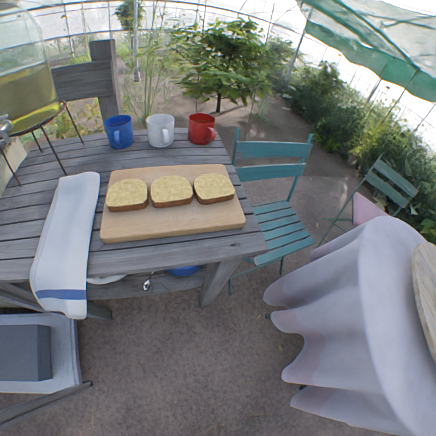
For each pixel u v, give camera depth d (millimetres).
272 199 1648
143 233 317
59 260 248
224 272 476
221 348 873
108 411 540
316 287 619
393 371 251
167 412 614
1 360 361
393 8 556
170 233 337
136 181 363
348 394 357
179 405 649
